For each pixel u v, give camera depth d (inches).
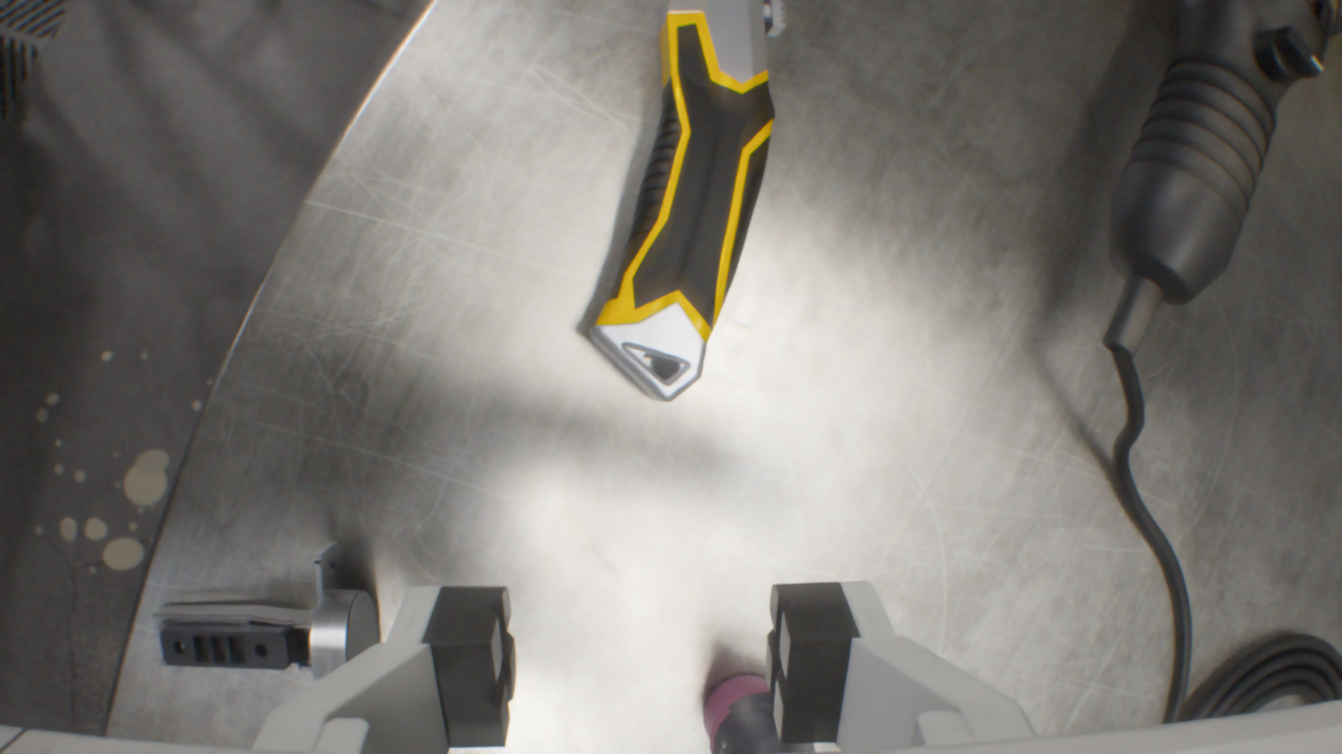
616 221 9.88
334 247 9.25
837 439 11.17
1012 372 11.41
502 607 4.62
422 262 9.54
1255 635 13.80
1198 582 13.12
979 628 12.36
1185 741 3.06
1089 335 11.50
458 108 9.08
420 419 10.05
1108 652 13.03
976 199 10.64
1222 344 12.04
